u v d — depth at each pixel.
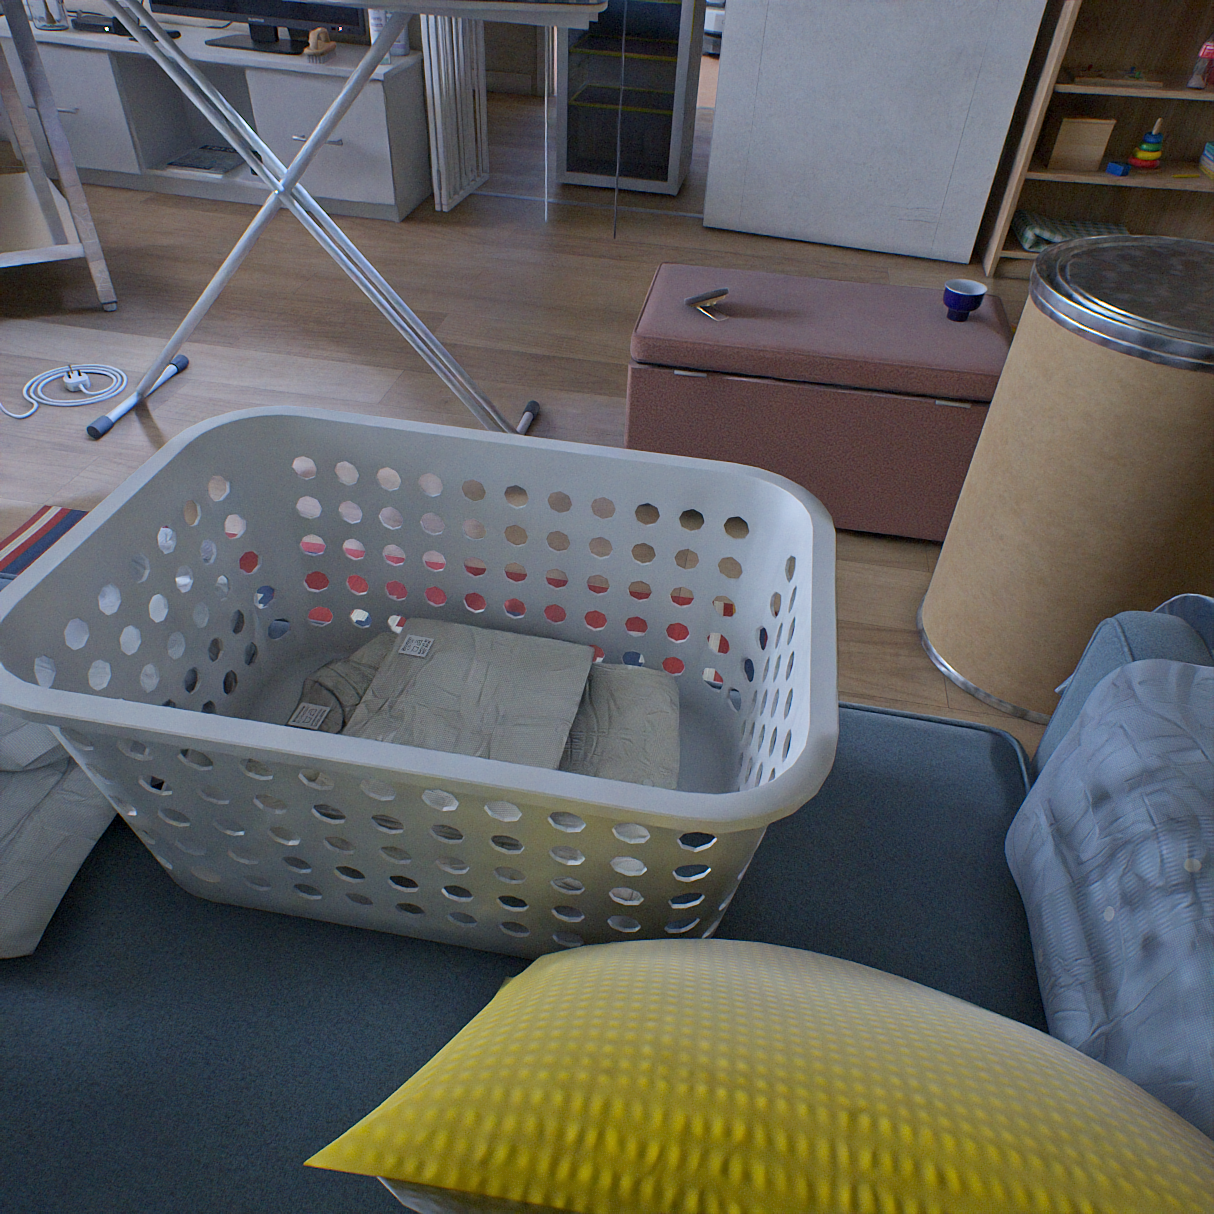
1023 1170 0.348
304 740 0.553
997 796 0.897
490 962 0.742
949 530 1.637
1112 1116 0.383
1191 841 0.642
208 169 3.375
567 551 0.874
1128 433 1.261
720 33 5.745
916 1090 0.376
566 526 0.860
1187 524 1.312
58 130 2.352
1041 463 1.364
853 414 1.772
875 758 0.916
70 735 0.669
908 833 0.850
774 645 0.793
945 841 0.846
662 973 0.455
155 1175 0.613
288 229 3.217
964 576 1.562
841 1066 0.384
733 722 0.895
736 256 3.228
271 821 0.644
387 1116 0.352
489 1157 0.341
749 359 1.740
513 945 0.718
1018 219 3.193
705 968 0.474
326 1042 0.692
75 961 0.722
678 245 3.287
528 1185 0.335
